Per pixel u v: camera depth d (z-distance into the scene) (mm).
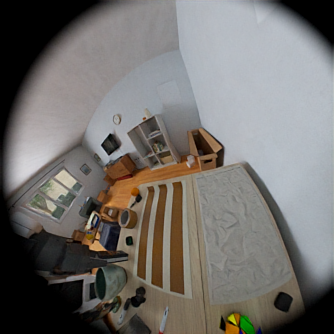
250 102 153
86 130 733
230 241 114
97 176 1677
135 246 132
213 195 248
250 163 298
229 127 411
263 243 64
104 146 1268
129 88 614
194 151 702
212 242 129
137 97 810
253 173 283
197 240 147
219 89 285
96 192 1455
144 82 626
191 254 114
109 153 1477
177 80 718
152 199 304
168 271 70
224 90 251
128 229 190
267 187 185
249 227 121
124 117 1022
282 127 80
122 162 1462
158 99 950
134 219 216
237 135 354
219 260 80
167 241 154
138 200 303
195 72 399
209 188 275
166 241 154
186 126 1424
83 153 1021
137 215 249
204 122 1055
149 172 1797
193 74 473
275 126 102
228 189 245
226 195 231
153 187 341
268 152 165
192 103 1079
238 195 213
